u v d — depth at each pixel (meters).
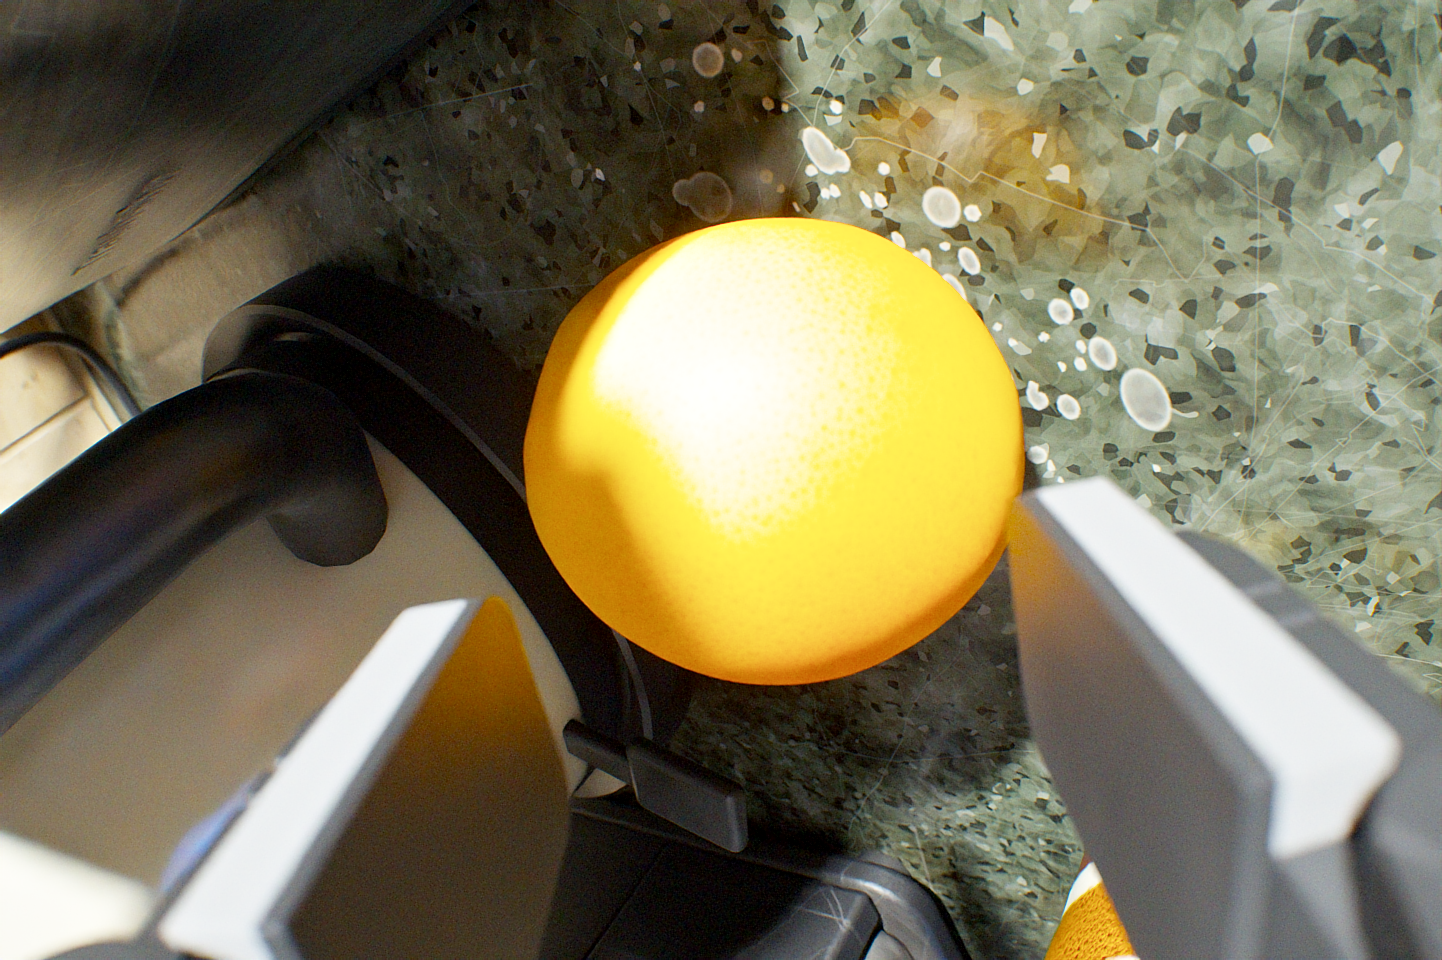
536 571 0.199
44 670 0.096
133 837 0.137
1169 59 0.101
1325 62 0.091
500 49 0.154
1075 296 0.127
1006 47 0.111
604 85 0.147
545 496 0.109
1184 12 0.097
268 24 0.096
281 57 0.110
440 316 0.202
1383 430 0.112
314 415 0.132
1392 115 0.090
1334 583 0.129
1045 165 0.118
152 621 0.154
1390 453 0.113
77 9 0.066
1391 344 0.105
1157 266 0.118
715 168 0.146
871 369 0.098
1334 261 0.104
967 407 0.103
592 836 0.292
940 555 0.104
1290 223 0.105
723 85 0.136
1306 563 0.130
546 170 0.165
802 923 0.228
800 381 0.096
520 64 0.153
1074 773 0.057
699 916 0.244
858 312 0.100
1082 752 0.054
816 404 0.096
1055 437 0.143
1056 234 0.123
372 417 0.192
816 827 0.257
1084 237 0.121
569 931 0.258
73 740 0.138
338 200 0.203
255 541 0.169
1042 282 0.129
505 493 0.199
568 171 0.163
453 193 0.181
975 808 0.212
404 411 0.196
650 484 0.098
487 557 0.192
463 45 0.157
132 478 0.105
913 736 0.207
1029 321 0.133
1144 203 0.114
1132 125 0.109
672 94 0.142
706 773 0.189
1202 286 0.116
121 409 0.384
